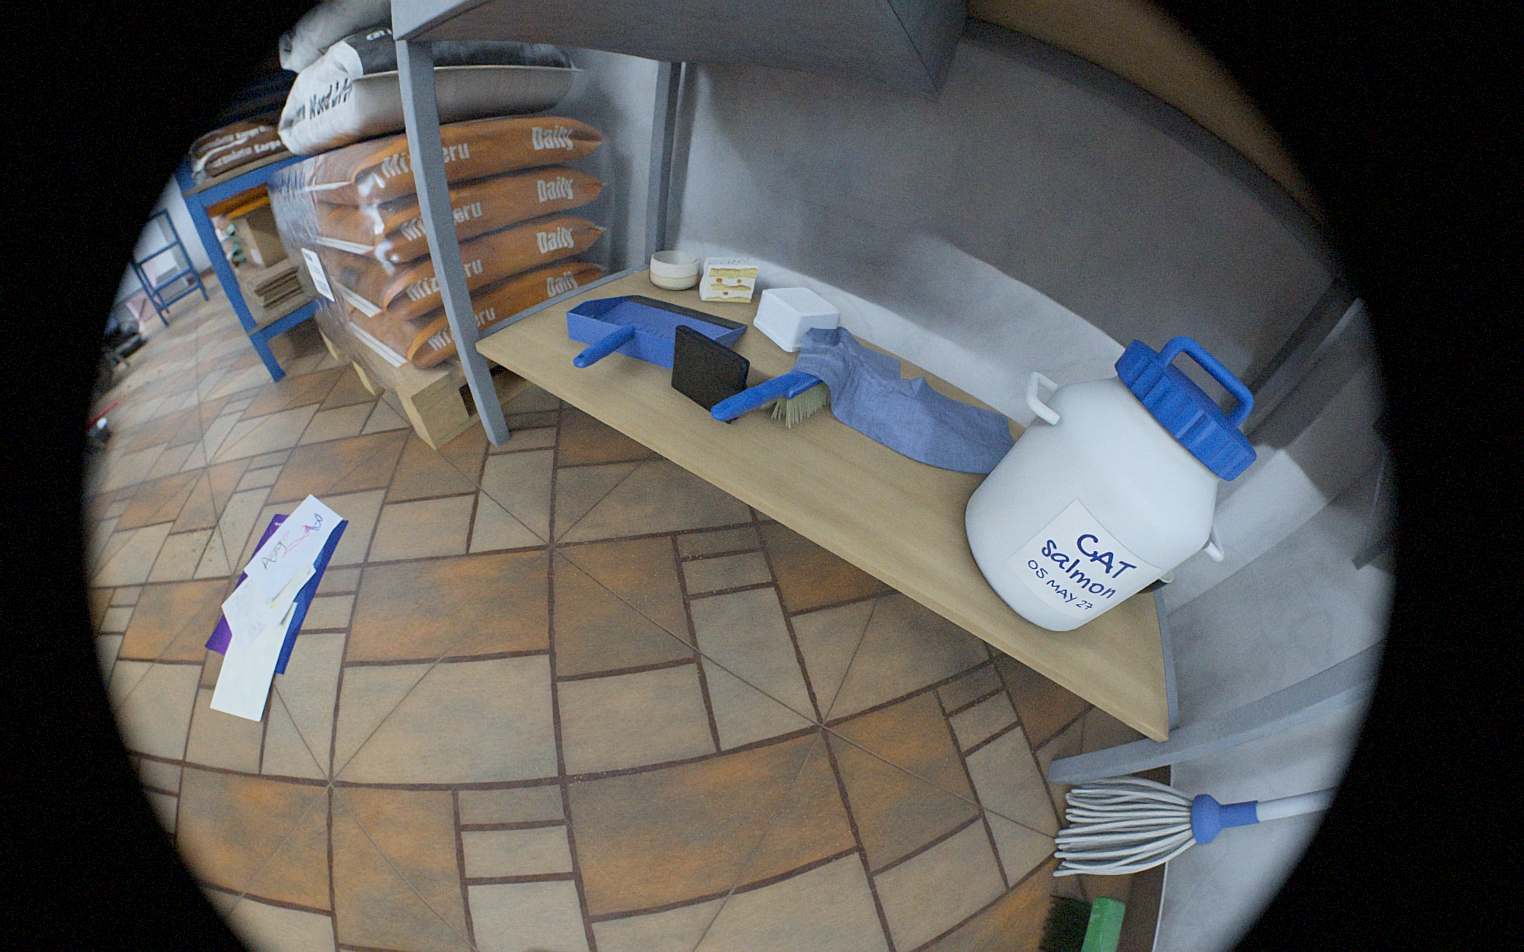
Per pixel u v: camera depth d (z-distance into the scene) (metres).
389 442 0.679
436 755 0.386
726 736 0.483
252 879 0.183
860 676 0.563
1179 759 0.286
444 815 0.343
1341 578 0.231
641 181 0.761
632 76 0.574
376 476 0.622
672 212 0.789
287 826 0.252
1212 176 0.244
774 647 0.573
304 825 0.264
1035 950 0.300
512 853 0.339
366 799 0.320
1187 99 0.168
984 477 0.538
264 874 0.196
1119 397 0.267
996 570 0.390
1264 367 0.318
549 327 0.599
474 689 0.452
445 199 0.367
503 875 0.320
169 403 0.591
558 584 0.574
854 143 0.527
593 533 0.641
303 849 0.244
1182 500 0.223
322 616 0.442
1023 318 0.581
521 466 0.701
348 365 0.817
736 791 0.440
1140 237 0.376
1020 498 0.355
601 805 0.401
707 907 0.343
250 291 0.697
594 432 0.786
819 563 0.679
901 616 0.638
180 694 0.266
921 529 0.449
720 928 0.328
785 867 0.385
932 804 0.449
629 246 0.908
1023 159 0.409
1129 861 0.285
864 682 0.558
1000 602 0.401
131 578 0.305
